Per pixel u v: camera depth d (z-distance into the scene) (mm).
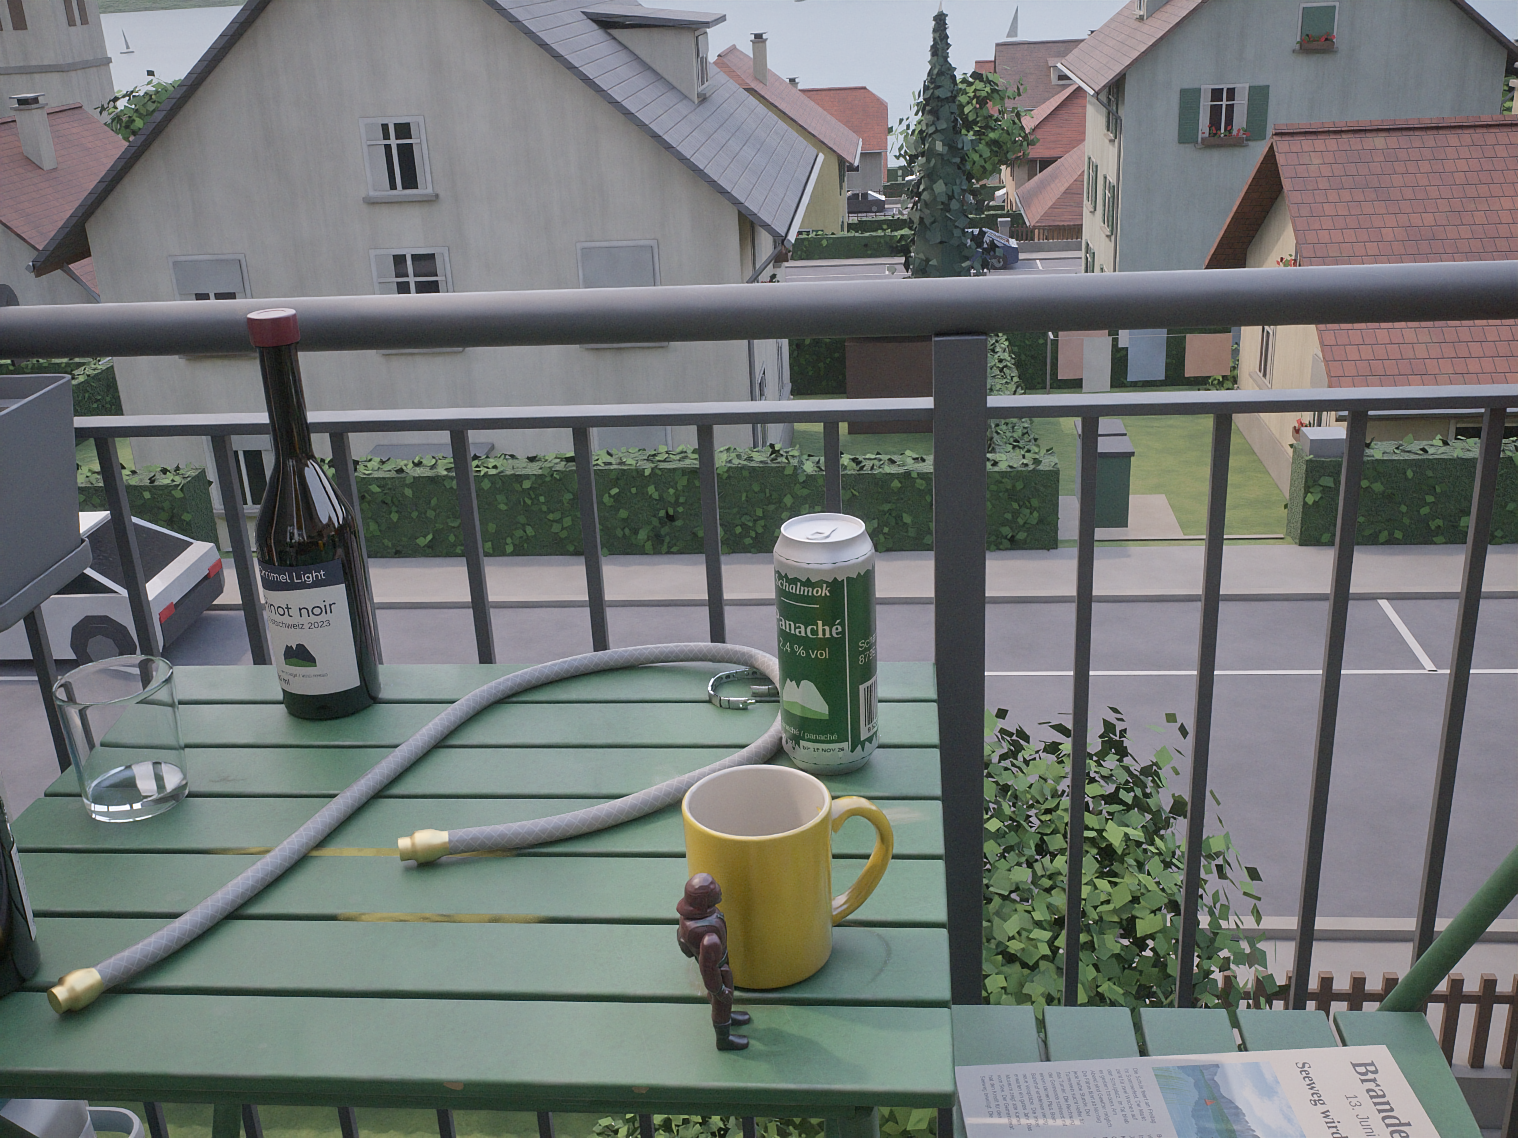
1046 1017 1205
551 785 1044
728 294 1152
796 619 997
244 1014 826
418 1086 772
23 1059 800
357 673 1151
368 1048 795
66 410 1188
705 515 1228
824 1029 791
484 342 1181
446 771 1070
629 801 990
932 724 1101
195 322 1192
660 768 1059
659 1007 814
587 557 1251
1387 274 1104
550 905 909
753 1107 781
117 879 959
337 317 1180
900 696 1145
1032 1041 1180
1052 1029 1191
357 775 1071
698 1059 774
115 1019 827
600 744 1100
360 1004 829
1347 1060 1131
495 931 887
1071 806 1297
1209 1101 1099
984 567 1209
